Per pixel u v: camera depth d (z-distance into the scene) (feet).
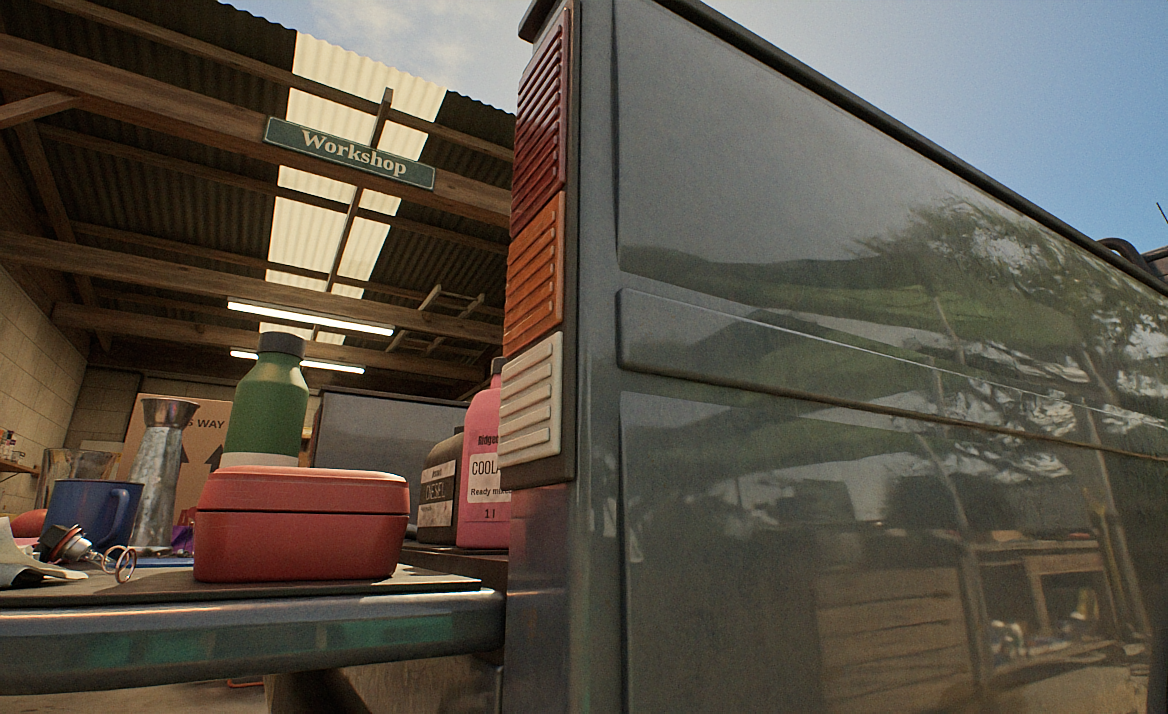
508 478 1.242
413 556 2.242
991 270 2.188
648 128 1.372
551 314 1.158
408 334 20.908
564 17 1.396
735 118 1.577
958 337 1.917
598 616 0.980
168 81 10.841
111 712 9.001
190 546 2.709
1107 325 2.720
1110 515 2.187
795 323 1.492
